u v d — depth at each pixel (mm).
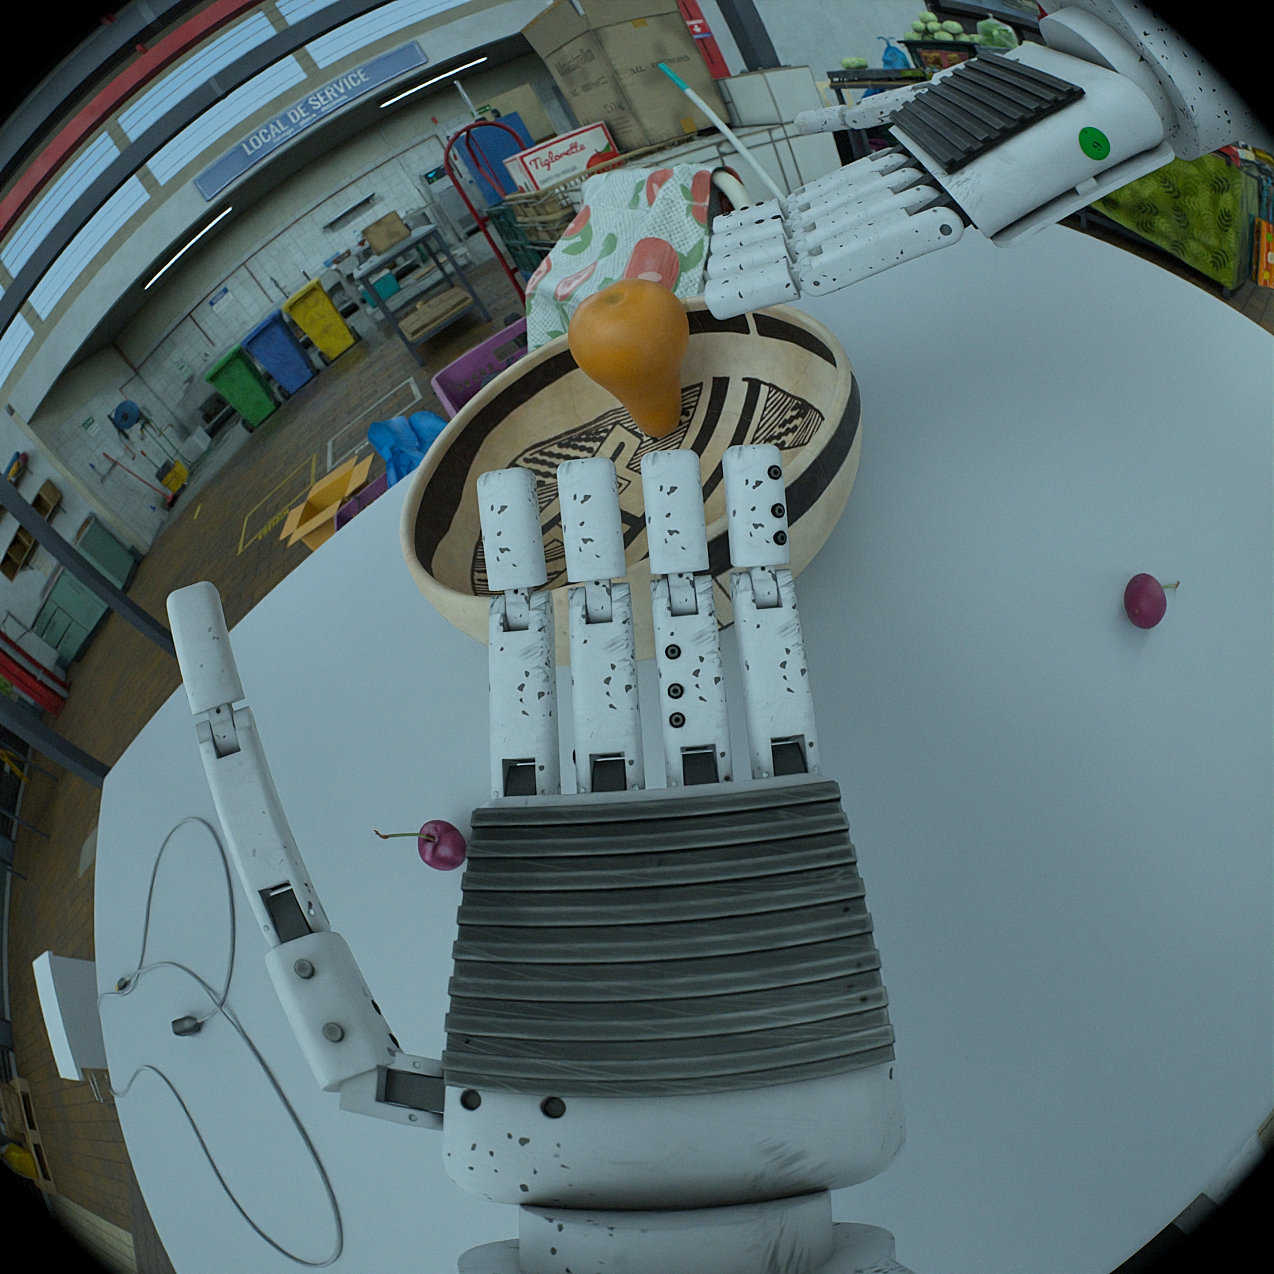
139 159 854
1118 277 327
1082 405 271
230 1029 251
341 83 2594
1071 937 146
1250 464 186
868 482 304
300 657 430
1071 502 242
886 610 258
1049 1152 95
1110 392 266
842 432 200
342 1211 158
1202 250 1067
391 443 1931
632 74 996
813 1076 64
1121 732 176
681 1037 71
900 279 424
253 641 486
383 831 298
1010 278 374
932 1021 154
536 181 1283
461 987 80
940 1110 130
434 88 4626
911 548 270
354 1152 184
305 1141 189
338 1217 154
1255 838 113
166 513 4868
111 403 4598
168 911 335
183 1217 141
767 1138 59
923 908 181
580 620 134
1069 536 233
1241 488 185
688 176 593
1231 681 153
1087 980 132
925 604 251
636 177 689
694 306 309
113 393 4687
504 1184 55
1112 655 194
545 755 125
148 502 4931
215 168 2581
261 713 413
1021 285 363
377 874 283
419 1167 174
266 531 2821
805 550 212
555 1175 56
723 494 328
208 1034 253
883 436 320
